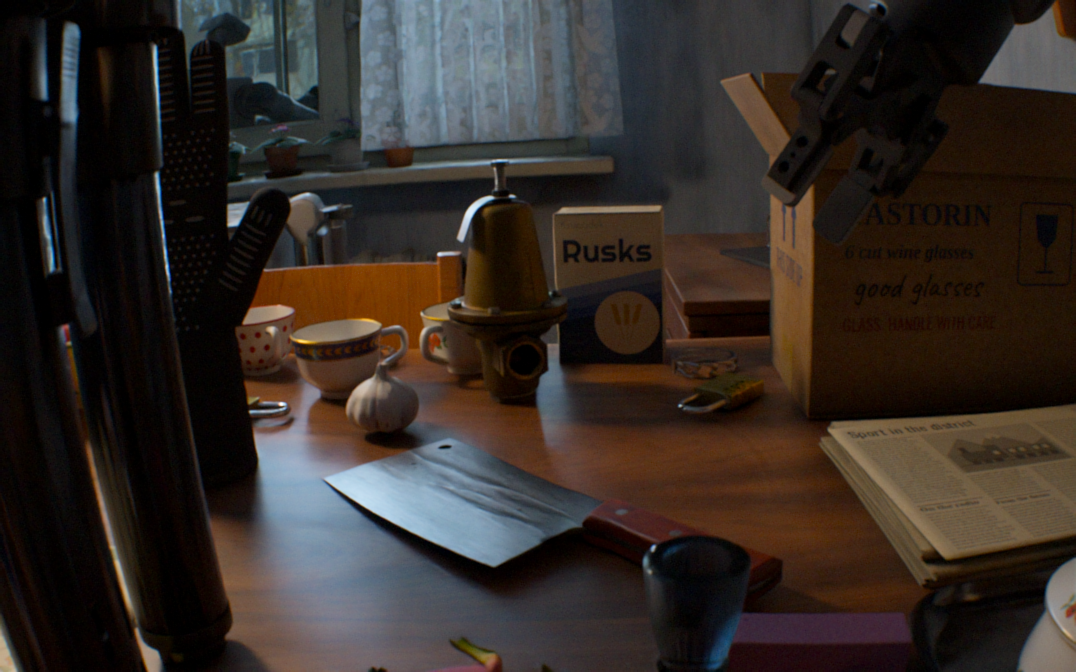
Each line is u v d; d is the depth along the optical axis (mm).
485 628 422
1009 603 386
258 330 850
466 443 673
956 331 651
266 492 592
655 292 836
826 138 404
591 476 601
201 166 561
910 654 366
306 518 551
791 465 596
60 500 233
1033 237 624
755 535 501
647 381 802
